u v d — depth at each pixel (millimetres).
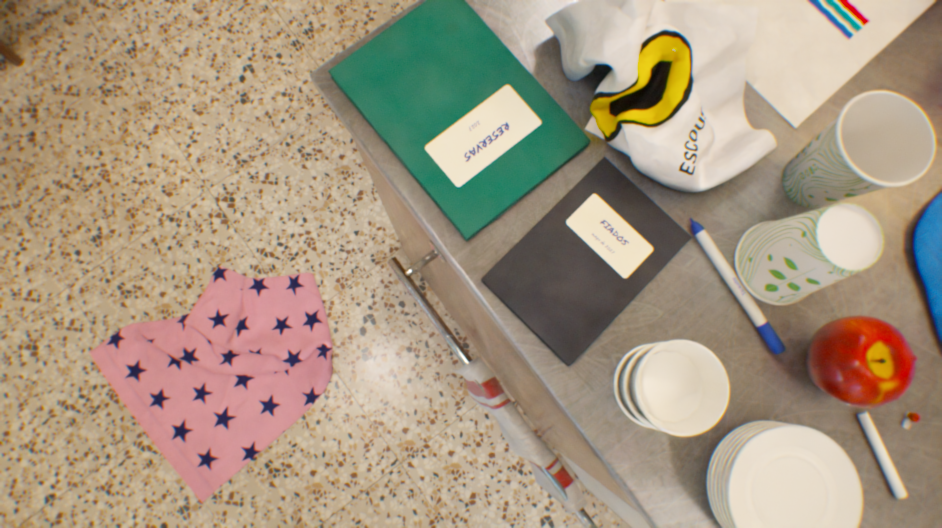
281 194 1459
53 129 1485
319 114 1497
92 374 1379
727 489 473
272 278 1420
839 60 595
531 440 657
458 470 1348
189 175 1466
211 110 1497
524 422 666
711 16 573
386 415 1368
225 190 1460
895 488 516
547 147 563
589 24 510
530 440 656
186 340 1381
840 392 490
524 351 543
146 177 1464
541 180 558
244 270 1425
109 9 1545
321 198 1458
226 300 1410
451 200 553
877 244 455
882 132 507
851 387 482
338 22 1542
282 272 1425
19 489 1332
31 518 1321
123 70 1516
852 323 493
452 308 1186
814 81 590
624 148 560
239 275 1421
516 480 1345
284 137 1487
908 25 604
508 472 1347
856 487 475
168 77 1512
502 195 554
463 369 673
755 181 573
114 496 1331
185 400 1368
